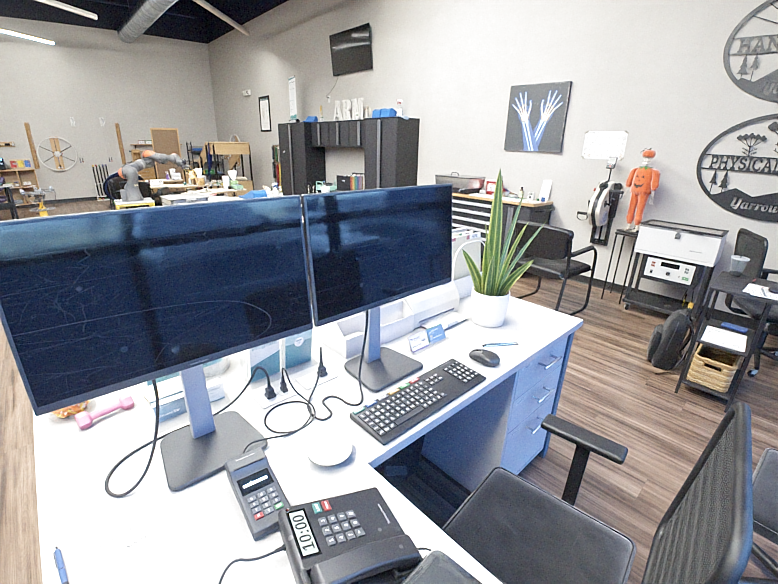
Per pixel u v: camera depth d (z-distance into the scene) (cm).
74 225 59.9
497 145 488.0
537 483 176.6
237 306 80.9
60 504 74.1
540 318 166.0
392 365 125.2
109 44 930.0
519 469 174.6
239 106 1009.1
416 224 113.0
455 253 178.0
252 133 987.0
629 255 403.2
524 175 470.6
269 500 74.2
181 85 1065.2
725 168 325.4
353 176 669.1
